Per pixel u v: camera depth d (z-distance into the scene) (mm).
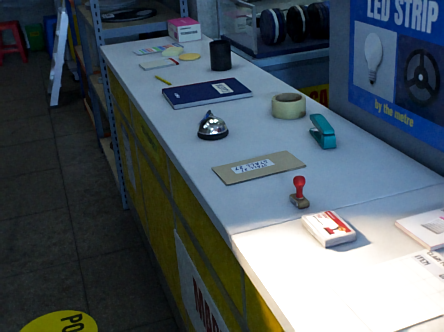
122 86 2159
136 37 3990
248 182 1271
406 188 1189
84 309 2429
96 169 3744
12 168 3867
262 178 1283
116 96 2587
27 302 2504
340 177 1258
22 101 5270
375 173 1262
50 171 3772
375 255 980
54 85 4933
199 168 1358
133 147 2365
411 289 888
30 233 3051
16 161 3974
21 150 4155
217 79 2029
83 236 2979
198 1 2762
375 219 1087
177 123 1651
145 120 1787
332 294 894
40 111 4956
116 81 2475
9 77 6111
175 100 1795
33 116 4846
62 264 2756
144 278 2599
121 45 2664
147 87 2006
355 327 822
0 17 7189
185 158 1418
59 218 3177
